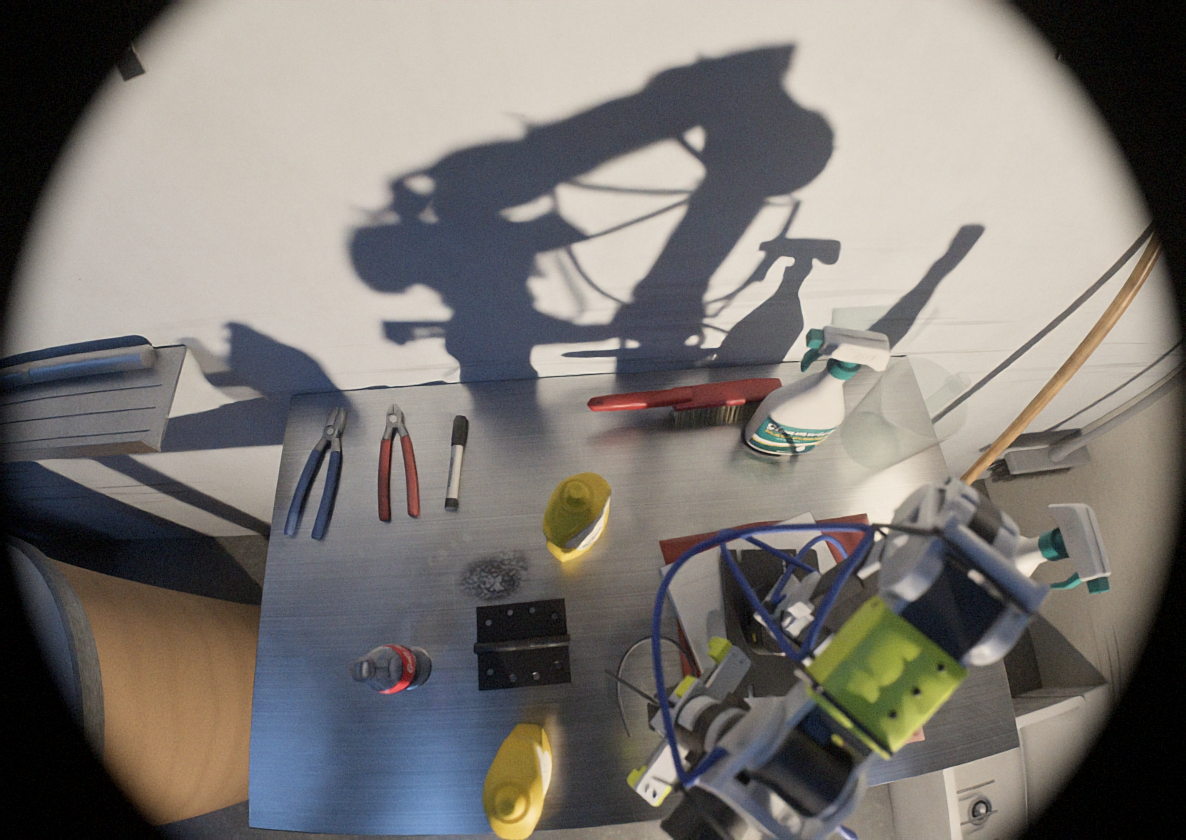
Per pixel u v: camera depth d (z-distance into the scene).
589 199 0.494
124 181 0.403
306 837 1.240
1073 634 1.294
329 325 0.639
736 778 0.371
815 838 0.299
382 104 0.384
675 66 0.377
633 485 0.732
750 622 0.629
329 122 0.392
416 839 1.254
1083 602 1.266
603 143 0.438
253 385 0.753
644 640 0.644
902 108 0.414
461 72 0.368
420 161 0.438
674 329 0.712
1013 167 0.472
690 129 0.430
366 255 0.535
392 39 0.338
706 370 0.811
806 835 0.314
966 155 0.460
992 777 1.277
